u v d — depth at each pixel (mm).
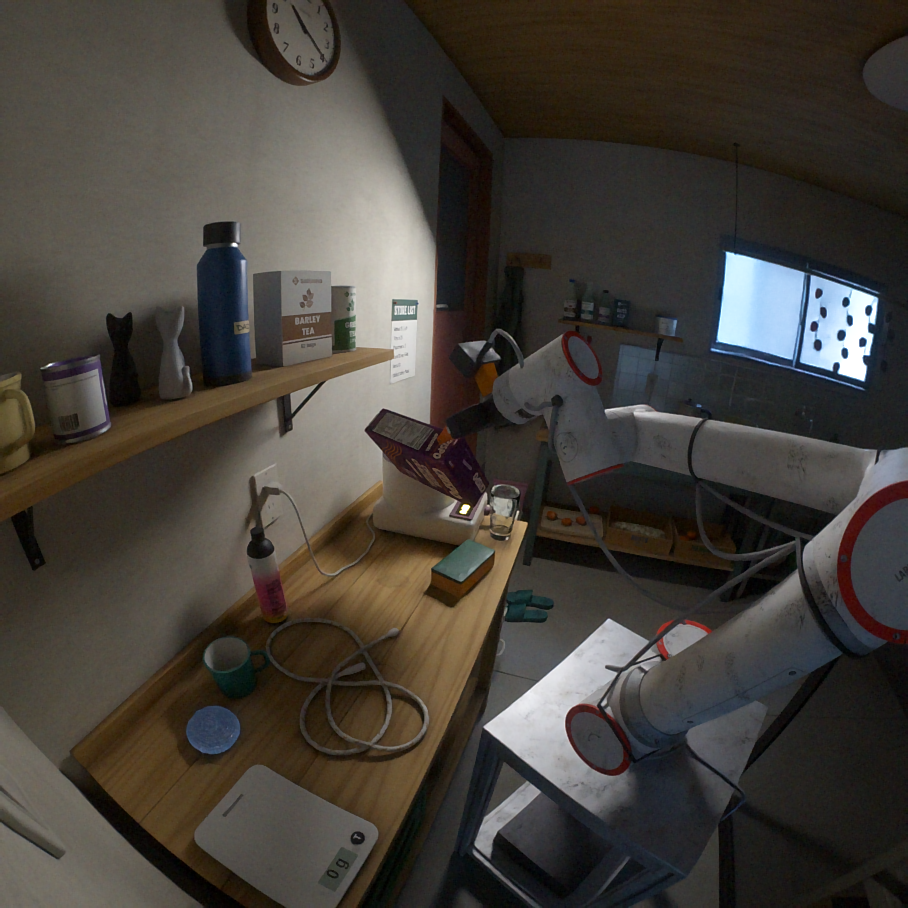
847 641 200
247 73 465
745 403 2033
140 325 476
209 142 469
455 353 626
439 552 1036
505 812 969
